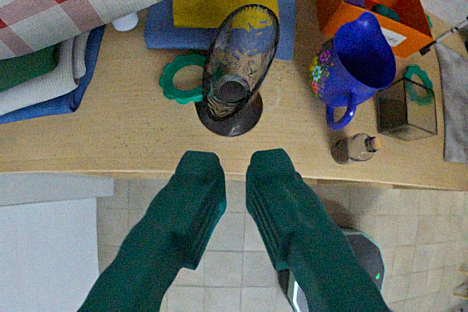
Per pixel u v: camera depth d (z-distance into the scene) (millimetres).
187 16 266
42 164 339
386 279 1309
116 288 62
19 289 556
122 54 335
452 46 358
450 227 1320
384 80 252
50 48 218
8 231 531
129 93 340
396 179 365
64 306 805
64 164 341
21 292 564
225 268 1257
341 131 357
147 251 72
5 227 518
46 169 340
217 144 350
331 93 285
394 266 1307
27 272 606
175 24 273
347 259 65
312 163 357
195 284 1255
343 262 64
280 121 352
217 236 1246
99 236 1220
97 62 334
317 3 334
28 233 625
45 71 227
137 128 343
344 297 55
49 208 746
